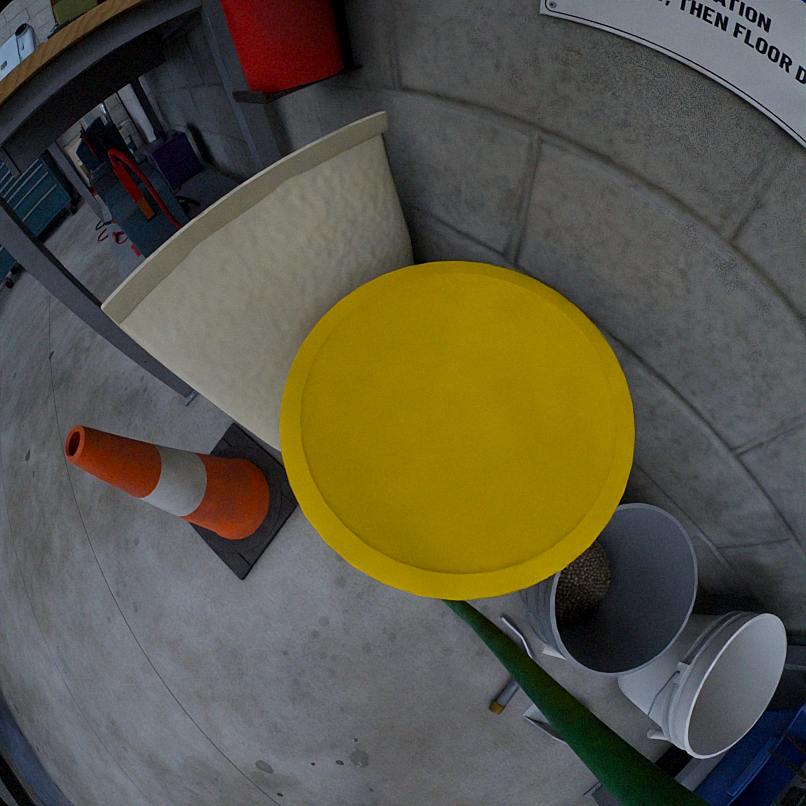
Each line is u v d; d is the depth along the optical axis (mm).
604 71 154
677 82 117
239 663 571
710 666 267
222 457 678
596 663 358
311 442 316
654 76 127
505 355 337
